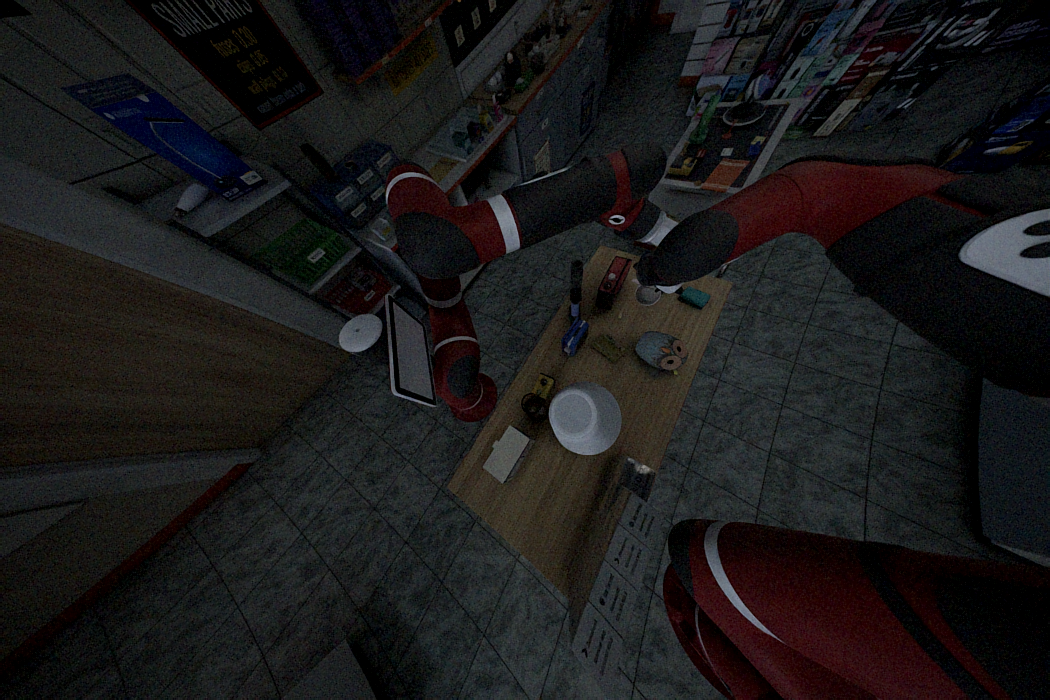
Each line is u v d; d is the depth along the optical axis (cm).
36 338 128.7
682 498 150.5
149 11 114.8
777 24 333.3
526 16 236.9
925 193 28.4
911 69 229.0
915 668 23.6
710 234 34.2
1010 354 25.7
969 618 21.1
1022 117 195.3
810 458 151.7
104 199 118.8
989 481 135.4
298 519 179.5
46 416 139.4
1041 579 20.6
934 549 135.9
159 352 149.1
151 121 101.3
